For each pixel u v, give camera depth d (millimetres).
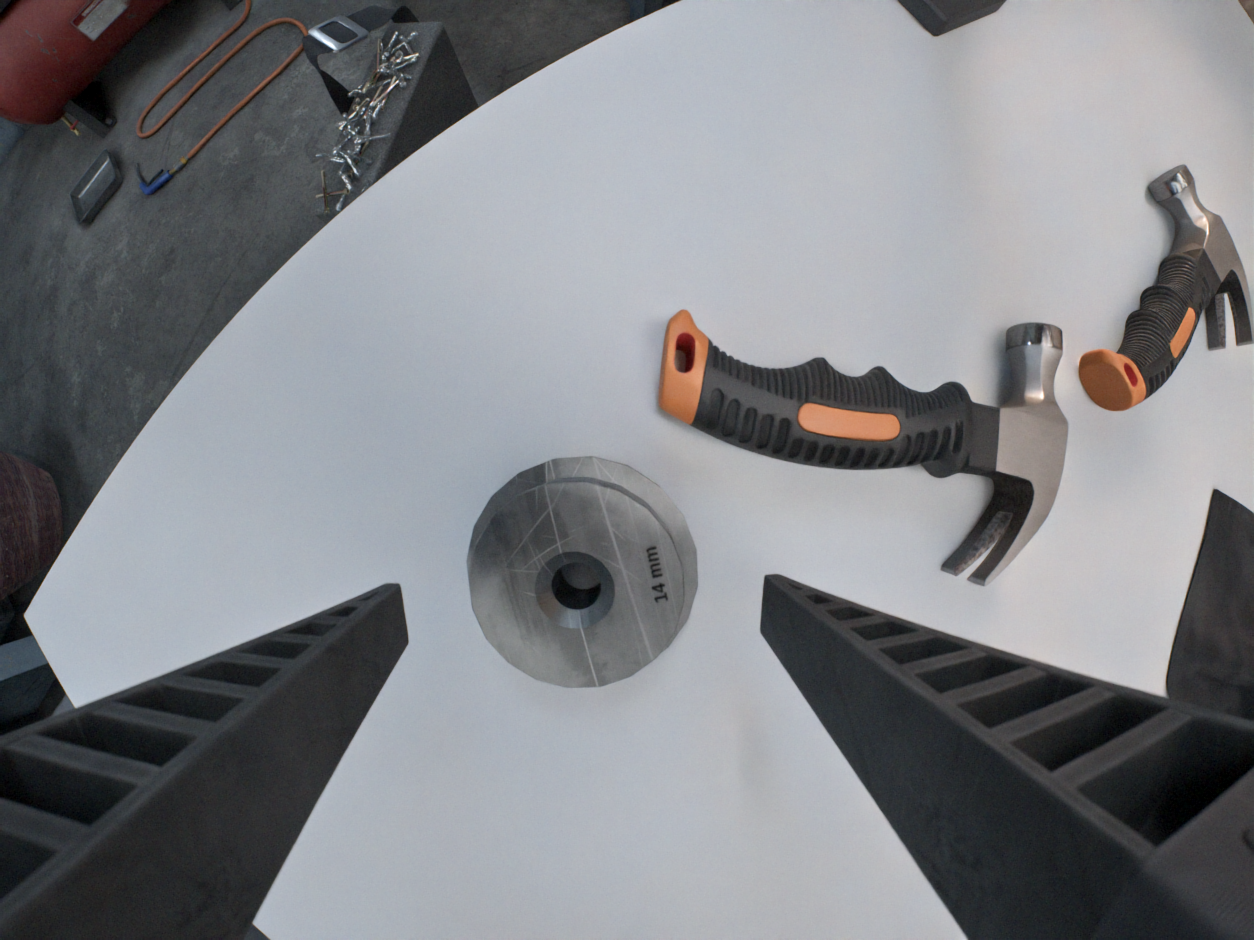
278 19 840
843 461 131
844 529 150
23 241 823
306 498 142
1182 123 155
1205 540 158
